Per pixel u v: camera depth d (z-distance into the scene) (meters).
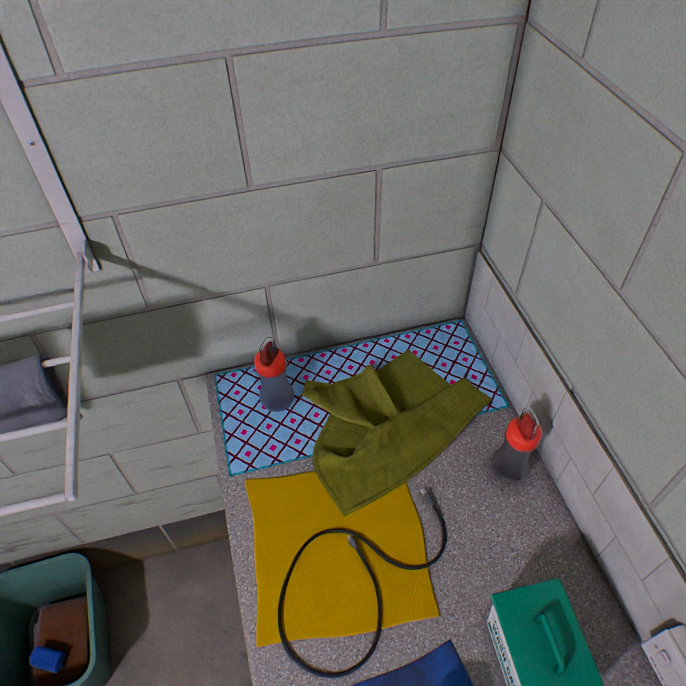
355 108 0.892
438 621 0.926
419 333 1.328
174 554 1.902
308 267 1.115
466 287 1.291
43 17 0.683
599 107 0.741
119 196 0.891
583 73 0.756
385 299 1.246
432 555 0.997
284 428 1.166
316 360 1.279
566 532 1.020
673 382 0.717
